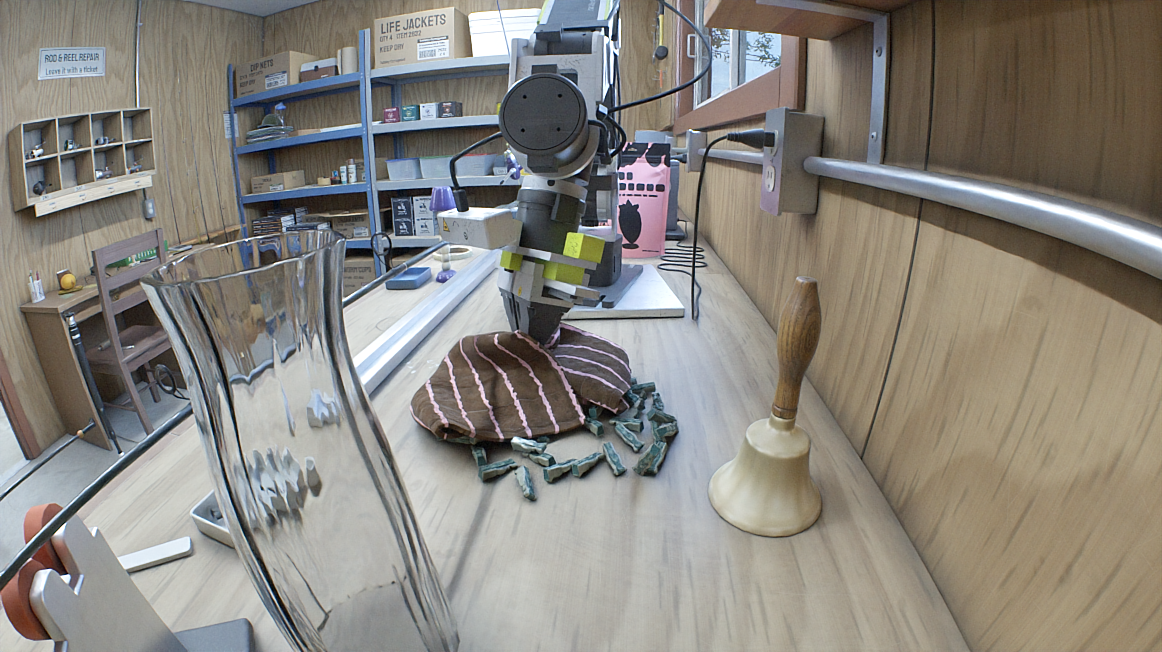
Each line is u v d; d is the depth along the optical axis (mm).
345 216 3035
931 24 228
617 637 212
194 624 179
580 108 300
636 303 655
